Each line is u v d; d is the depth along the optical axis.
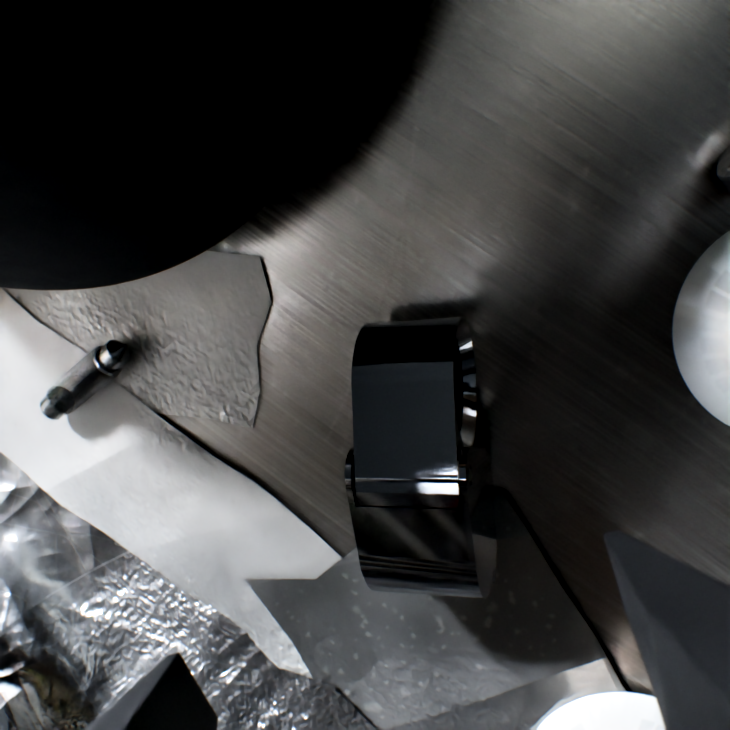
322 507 0.162
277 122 0.110
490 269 0.135
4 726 0.156
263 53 0.098
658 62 0.116
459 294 0.138
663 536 0.138
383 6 0.109
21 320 0.174
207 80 0.097
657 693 0.058
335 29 0.103
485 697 0.160
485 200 0.132
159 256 0.129
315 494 0.161
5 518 0.189
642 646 0.061
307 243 0.145
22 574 0.185
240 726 0.177
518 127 0.127
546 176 0.127
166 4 0.087
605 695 0.149
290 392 0.156
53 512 0.188
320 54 0.104
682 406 0.131
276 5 0.094
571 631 0.148
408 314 0.143
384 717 0.171
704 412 0.130
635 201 0.124
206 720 0.074
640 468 0.136
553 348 0.135
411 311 0.142
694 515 0.135
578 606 0.148
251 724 0.177
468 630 0.156
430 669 0.162
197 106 0.100
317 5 0.098
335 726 0.174
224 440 0.165
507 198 0.131
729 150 0.112
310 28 0.100
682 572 0.054
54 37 0.085
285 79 0.104
